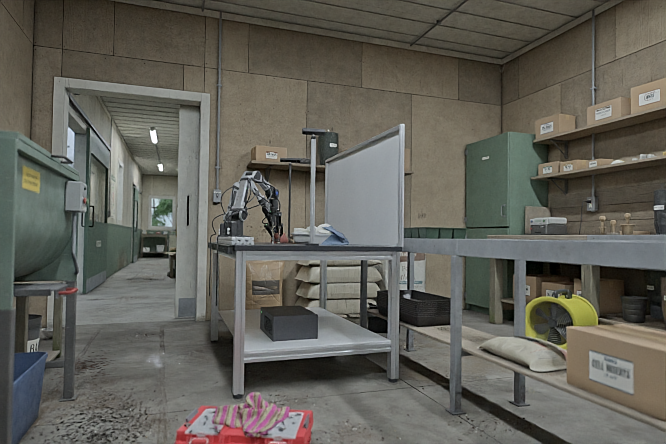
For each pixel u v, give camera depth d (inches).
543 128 180.56
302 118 185.99
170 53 170.01
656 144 146.97
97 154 268.37
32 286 72.40
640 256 51.69
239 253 90.53
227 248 91.54
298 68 185.82
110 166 334.23
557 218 171.60
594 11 168.33
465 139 210.98
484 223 196.07
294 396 91.74
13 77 137.81
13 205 54.41
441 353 128.03
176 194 662.55
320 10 174.46
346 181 135.47
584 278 135.97
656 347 52.39
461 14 175.04
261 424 63.67
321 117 188.62
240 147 177.71
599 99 167.25
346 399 90.45
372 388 97.31
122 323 164.86
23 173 60.17
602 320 132.62
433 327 103.29
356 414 82.82
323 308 148.64
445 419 81.10
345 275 169.47
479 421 80.42
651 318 135.14
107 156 306.67
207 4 171.15
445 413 83.90
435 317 104.65
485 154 196.41
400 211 102.34
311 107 187.30
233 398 90.11
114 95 166.67
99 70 162.20
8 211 54.23
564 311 122.71
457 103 209.93
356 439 72.53
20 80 143.93
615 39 161.61
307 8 173.07
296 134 185.06
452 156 208.56
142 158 515.35
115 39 164.06
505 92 215.52
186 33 171.98
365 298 126.29
